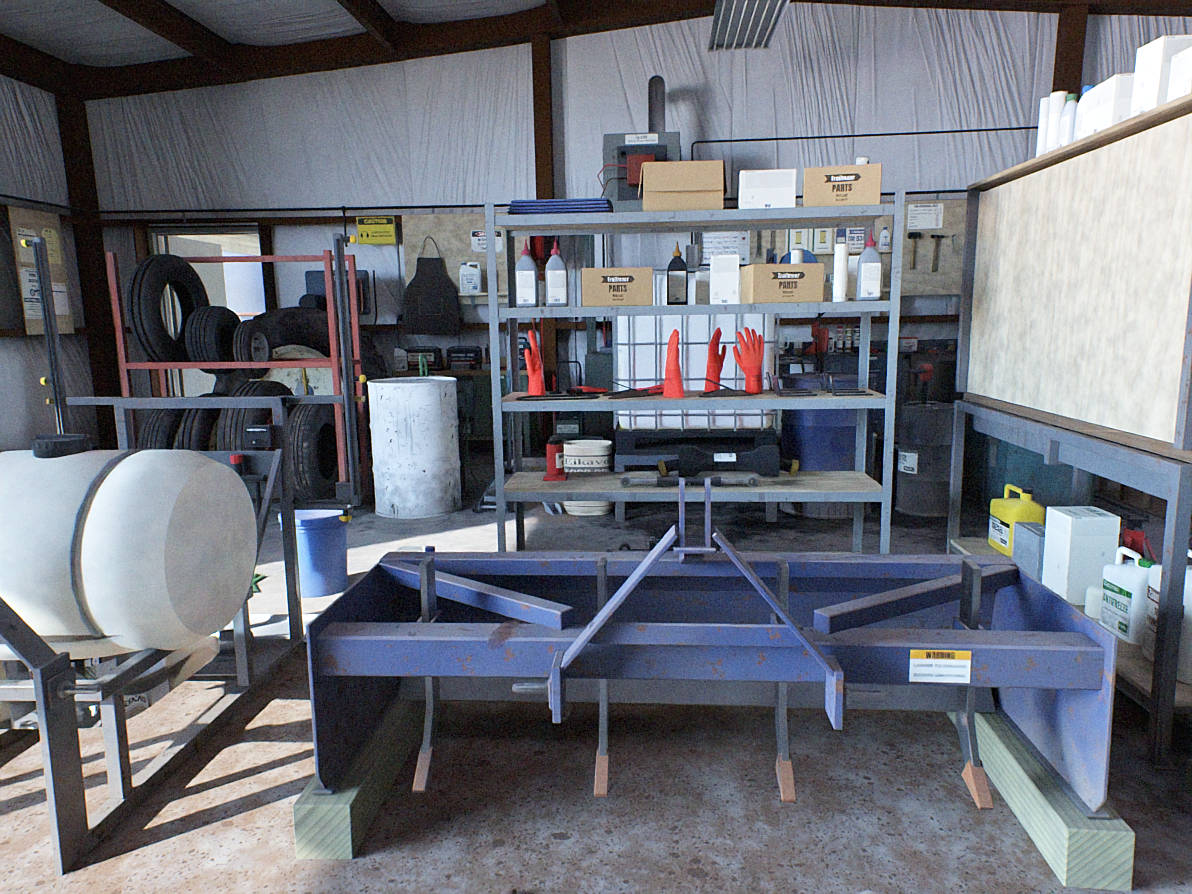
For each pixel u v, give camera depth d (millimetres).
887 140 7686
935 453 5178
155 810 2259
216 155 8143
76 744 2048
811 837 2084
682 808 2208
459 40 7617
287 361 5301
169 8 6900
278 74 7920
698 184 3434
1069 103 3017
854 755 2459
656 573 2397
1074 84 7321
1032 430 3123
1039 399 3152
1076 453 2938
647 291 3547
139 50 7537
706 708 2755
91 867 2038
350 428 3144
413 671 1992
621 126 7824
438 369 7594
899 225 3373
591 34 7735
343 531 3967
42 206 7812
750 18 6205
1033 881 1929
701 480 3704
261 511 3014
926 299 7898
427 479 5401
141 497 2245
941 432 5156
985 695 2424
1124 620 2758
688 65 7698
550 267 3524
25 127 7616
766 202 3418
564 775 2372
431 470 5401
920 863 1988
